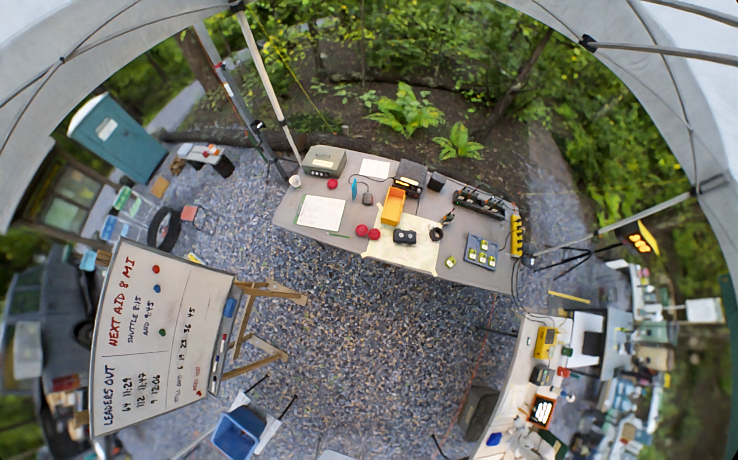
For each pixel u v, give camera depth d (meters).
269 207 1.967
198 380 0.479
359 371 1.355
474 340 1.428
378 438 1.028
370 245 1.046
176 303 0.443
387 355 1.419
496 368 1.272
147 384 0.221
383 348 1.442
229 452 0.442
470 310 1.549
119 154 1.329
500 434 0.501
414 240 1.011
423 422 1.091
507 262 0.996
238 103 0.946
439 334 1.482
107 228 1.079
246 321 1.109
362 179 1.212
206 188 2.117
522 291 1.583
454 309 1.562
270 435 0.696
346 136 2.111
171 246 1.706
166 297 0.399
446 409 1.141
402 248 1.040
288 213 1.121
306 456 0.878
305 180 1.213
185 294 0.491
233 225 1.883
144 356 0.253
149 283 0.331
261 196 2.028
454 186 1.203
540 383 0.563
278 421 0.768
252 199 2.013
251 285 1.275
